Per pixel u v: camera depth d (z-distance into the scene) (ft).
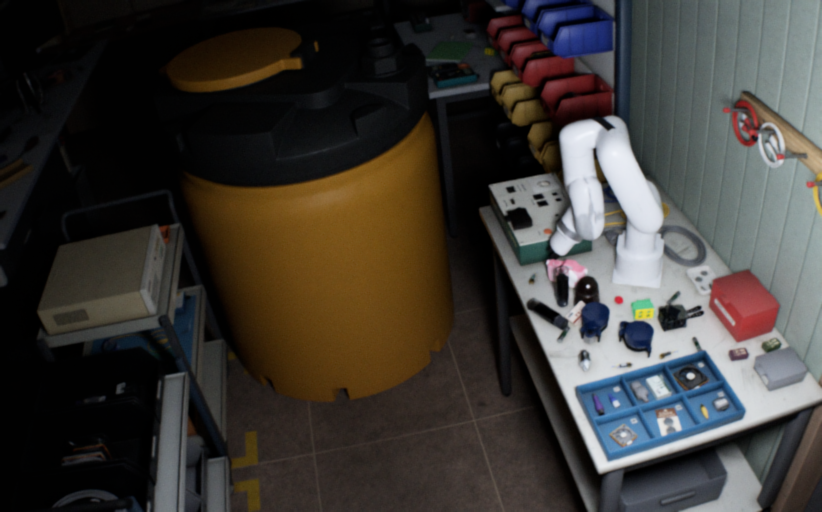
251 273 8.097
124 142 16.255
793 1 4.457
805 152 4.611
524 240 6.496
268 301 8.296
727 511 5.913
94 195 14.388
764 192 5.450
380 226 7.958
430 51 11.428
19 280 9.219
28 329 9.708
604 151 5.278
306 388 9.125
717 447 6.495
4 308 9.423
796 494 5.750
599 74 7.668
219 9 15.359
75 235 11.720
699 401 5.083
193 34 15.969
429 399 9.100
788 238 5.216
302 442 8.738
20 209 9.557
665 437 4.775
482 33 11.853
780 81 4.875
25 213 9.789
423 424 8.782
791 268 5.245
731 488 6.099
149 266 7.212
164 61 17.967
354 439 8.702
